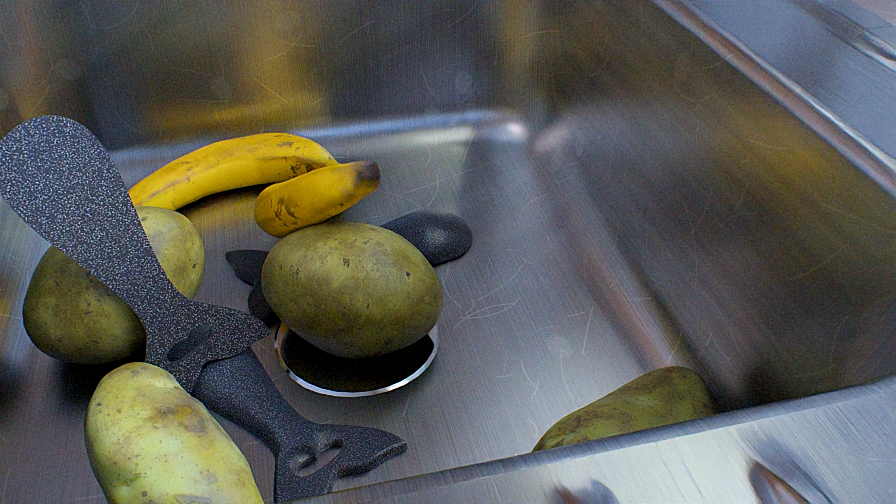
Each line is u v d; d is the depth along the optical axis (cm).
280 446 36.3
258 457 36.6
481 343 42.6
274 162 52.3
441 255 47.7
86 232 35.4
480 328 43.5
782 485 16.9
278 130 56.0
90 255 35.5
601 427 32.0
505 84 57.4
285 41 52.9
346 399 39.6
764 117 32.4
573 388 39.9
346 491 17.4
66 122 34.5
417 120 58.1
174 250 39.0
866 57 33.5
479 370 41.1
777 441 18.3
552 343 42.5
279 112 55.5
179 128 54.4
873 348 27.2
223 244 49.3
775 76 32.1
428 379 40.7
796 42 34.6
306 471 36.0
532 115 57.1
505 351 42.1
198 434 31.5
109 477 29.9
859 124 28.8
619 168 45.6
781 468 17.4
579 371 40.8
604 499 16.9
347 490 17.5
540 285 46.2
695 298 38.8
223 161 51.9
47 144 34.2
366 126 57.4
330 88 55.4
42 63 49.1
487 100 58.5
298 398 39.6
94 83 51.3
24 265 45.4
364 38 54.1
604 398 34.9
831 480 17.4
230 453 32.0
